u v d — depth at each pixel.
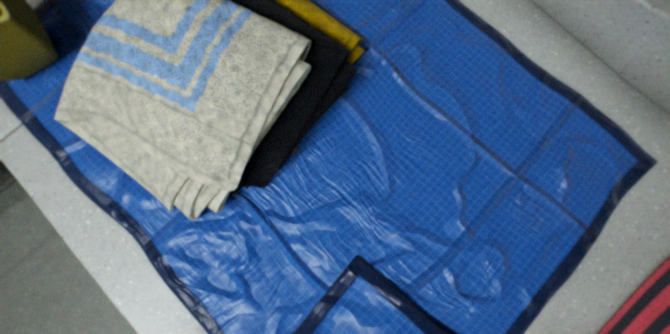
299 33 0.373
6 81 0.431
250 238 0.394
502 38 0.438
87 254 0.393
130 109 0.357
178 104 0.339
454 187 0.404
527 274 0.384
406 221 0.395
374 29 0.442
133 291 0.386
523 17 0.446
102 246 0.395
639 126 0.418
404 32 0.441
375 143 0.415
